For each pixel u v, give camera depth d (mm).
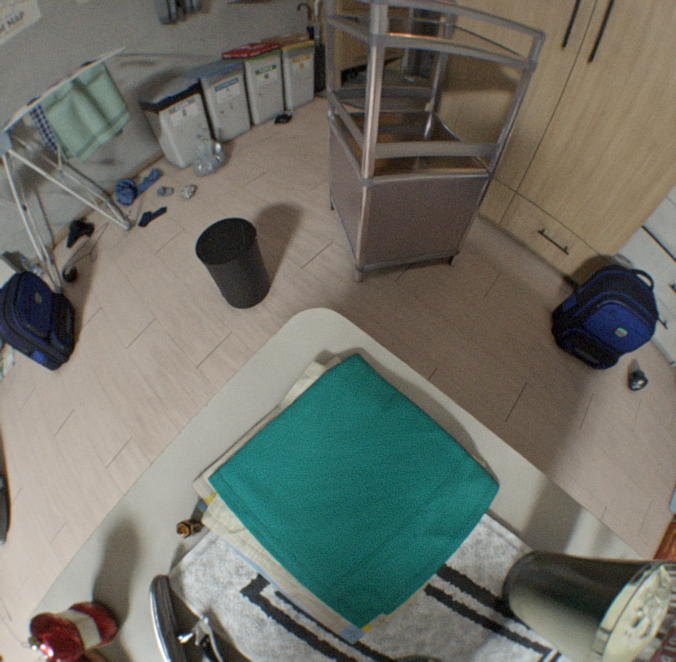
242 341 1060
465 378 1009
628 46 296
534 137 812
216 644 159
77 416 918
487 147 680
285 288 1150
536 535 200
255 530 193
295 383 248
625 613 66
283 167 1479
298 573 180
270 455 216
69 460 841
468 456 221
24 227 1050
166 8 767
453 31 498
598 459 863
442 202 863
